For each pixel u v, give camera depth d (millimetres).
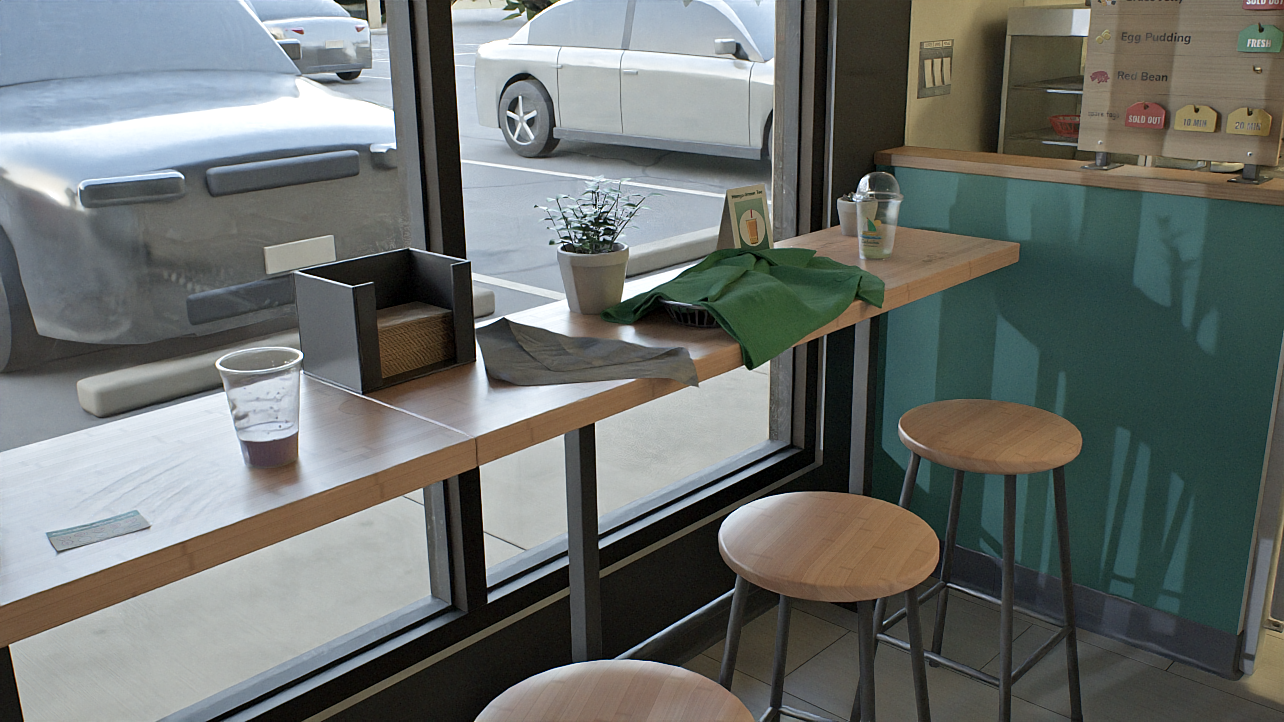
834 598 1653
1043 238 2632
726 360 1796
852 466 2798
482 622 2215
